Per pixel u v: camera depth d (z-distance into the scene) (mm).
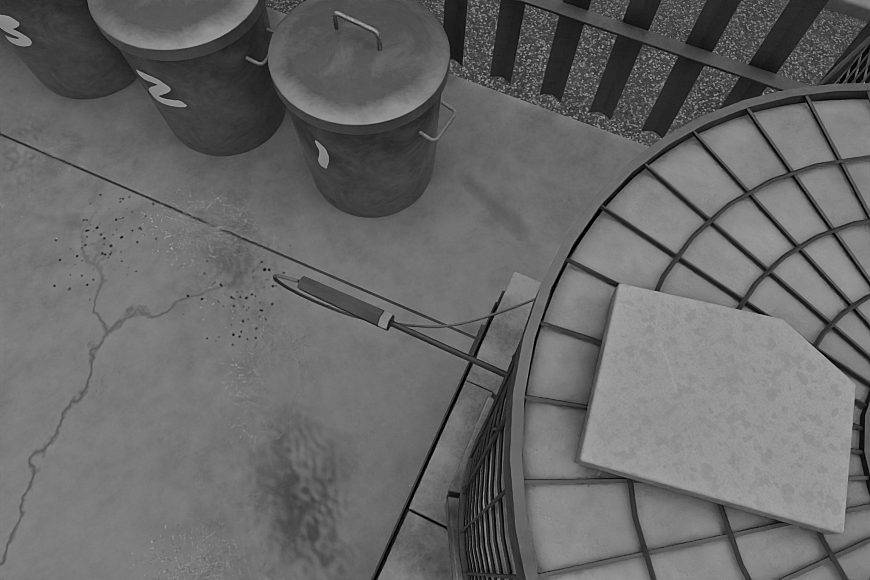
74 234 1671
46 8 1548
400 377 1535
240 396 1507
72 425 1471
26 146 1779
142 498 1410
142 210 1705
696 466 352
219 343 1559
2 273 1621
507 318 1137
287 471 1440
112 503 1404
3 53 1913
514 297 1154
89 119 1822
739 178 454
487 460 571
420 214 1720
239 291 1617
